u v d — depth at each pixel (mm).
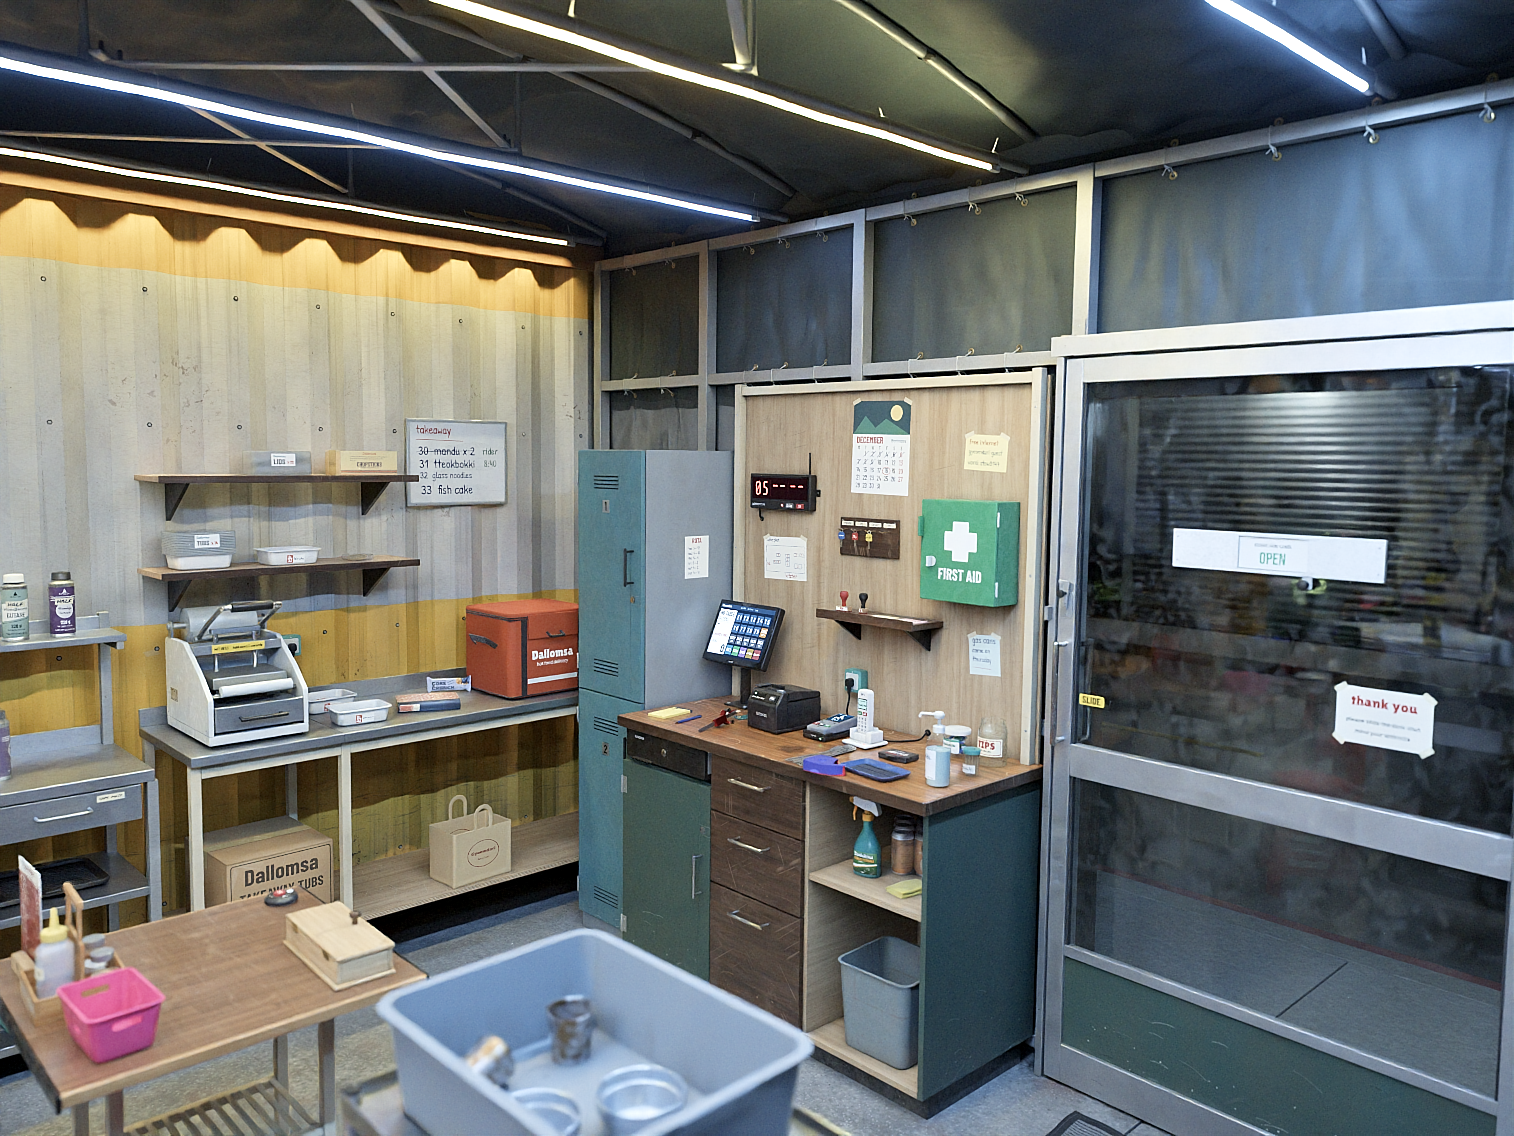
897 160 3455
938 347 3620
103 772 3320
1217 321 2958
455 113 3447
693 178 3904
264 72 3311
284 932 2493
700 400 4361
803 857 3315
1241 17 2066
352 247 4158
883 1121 3094
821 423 3880
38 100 3435
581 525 4186
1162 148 3037
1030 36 2604
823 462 3882
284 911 2607
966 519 3319
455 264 4401
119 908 3780
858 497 3774
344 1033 3530
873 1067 3180
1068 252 3257
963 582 3338
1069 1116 3106
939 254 3595
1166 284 3052
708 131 3612
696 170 3874
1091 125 3110
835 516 3854
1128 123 3042
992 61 2843
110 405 3658
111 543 3688
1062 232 3268
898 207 3626
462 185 4380
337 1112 3111
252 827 3886
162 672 3785
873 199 3764
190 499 3841
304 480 3794
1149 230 3083
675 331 4583
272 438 4010
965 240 3517
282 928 2514
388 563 4015
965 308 3552
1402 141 2623
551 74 3361
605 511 4071
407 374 4312
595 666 4164
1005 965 3277
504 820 4233
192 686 3542
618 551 4028
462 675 4517
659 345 4659
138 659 3741
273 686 3578
